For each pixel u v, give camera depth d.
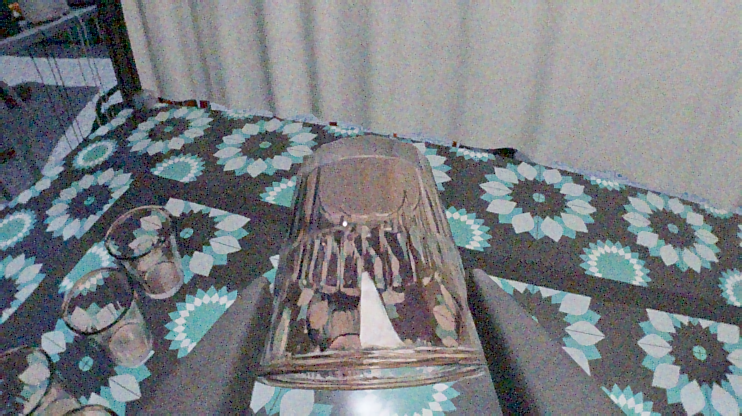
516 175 0.672
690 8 0.462
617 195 0.639
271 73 0.745
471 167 0.686
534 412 0.080
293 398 0.395
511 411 0.092
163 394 0.083
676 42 0.502
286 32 0.699
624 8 0.497
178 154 0.714
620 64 0.557
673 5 0.478
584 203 0.622
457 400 0.396
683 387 0.383
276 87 0.761
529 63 0.624
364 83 0.713
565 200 0.627
